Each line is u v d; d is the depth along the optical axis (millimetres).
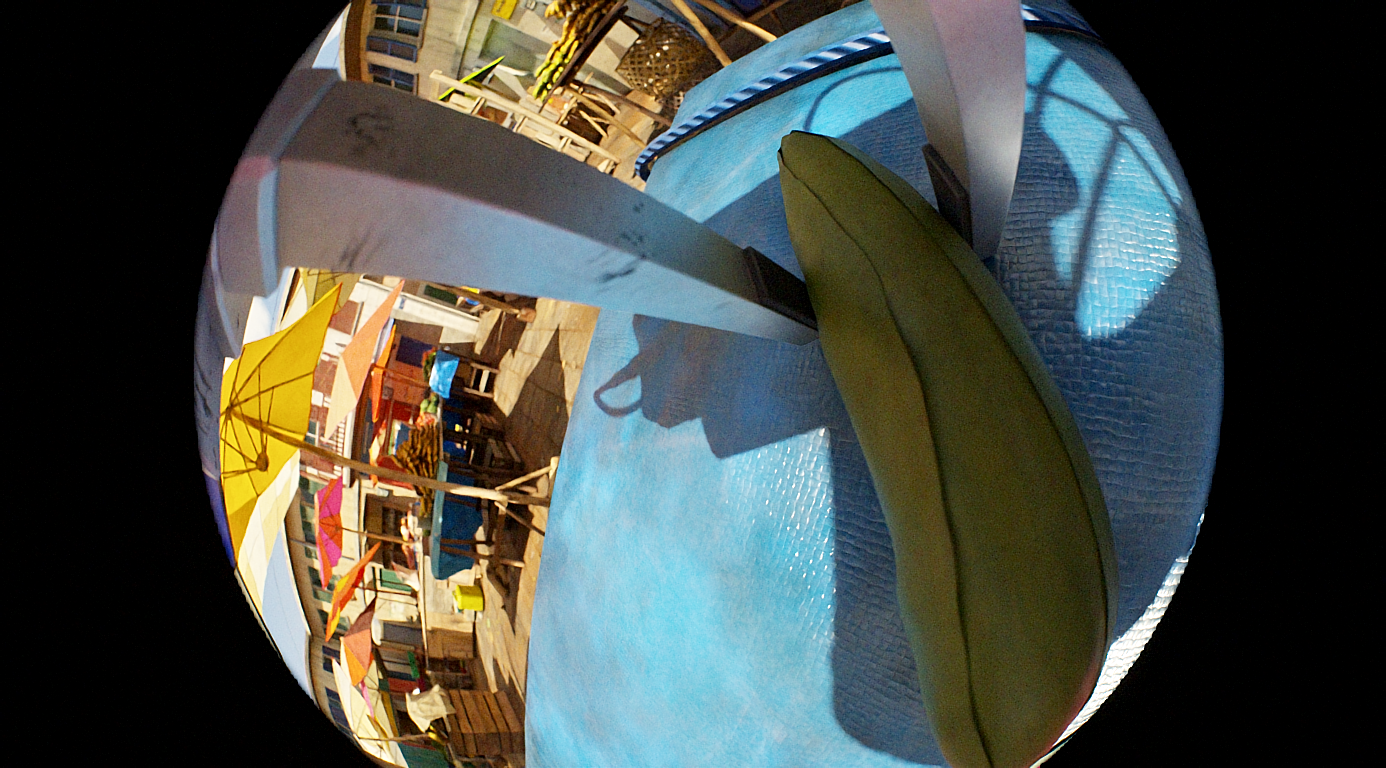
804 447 96
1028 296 60
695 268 53
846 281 59
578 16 1077
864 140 104
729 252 65
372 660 3567
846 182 66
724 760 75
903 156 91
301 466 5488
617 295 51
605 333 205
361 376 3069
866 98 106
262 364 914
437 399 3630
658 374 155
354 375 3106
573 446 200
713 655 94
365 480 6948
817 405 96
